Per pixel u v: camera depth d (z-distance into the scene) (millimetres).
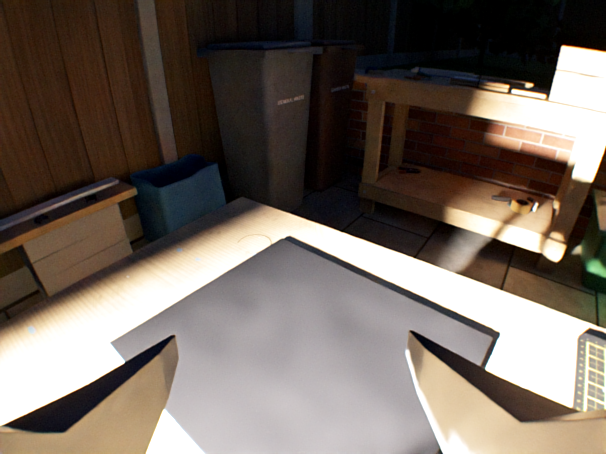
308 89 1961
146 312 502
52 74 1377
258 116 1802
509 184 2130
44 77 1346
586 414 57
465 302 514
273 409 370
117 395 81
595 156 1341
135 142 1817
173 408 368
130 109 1730
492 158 2130
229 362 424
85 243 1473
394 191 2022
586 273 1560
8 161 1338
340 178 2712
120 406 82
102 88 1584
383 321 482
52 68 1368
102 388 81
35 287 1595
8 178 1359
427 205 1928
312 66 2050
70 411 70
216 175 1940
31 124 1377
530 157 1978
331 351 439
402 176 2222
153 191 1690
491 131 2060
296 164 2142
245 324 480
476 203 1890
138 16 1569
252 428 350
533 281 1641
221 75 1821
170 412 364
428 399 103
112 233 1574
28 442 53
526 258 1811
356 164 2789
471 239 1983
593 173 1373
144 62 1695
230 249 644
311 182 2511
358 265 599
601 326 1354
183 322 482
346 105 2382
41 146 1443
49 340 448
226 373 410
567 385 378
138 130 1808
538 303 1504
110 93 1625
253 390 390
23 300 1538
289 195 2204
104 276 574
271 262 605
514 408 70
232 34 2099
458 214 1835
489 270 1727
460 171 2299
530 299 1529
